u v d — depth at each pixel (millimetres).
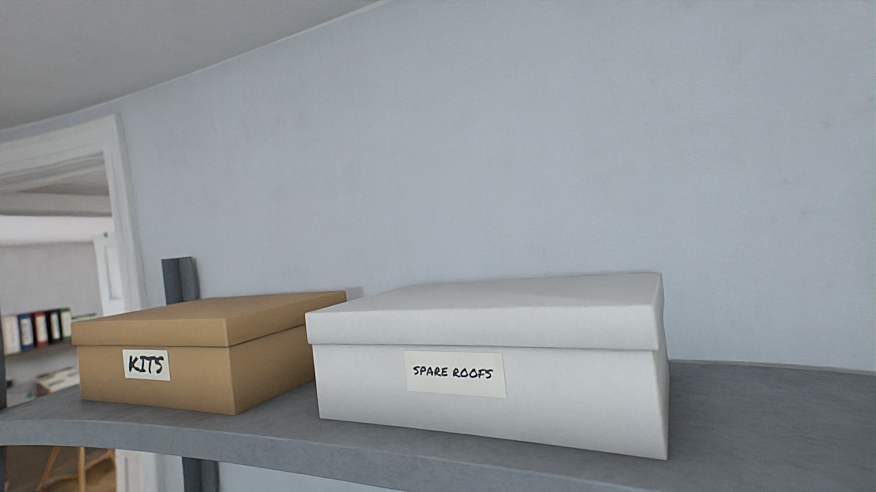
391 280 698
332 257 746
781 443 332
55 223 2973
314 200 754
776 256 488
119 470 2798
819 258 475
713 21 500
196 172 874
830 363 479
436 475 349
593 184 560
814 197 474
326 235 748
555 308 337
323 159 740
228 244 850
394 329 404
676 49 515
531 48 582
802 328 485
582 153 563
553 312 338
